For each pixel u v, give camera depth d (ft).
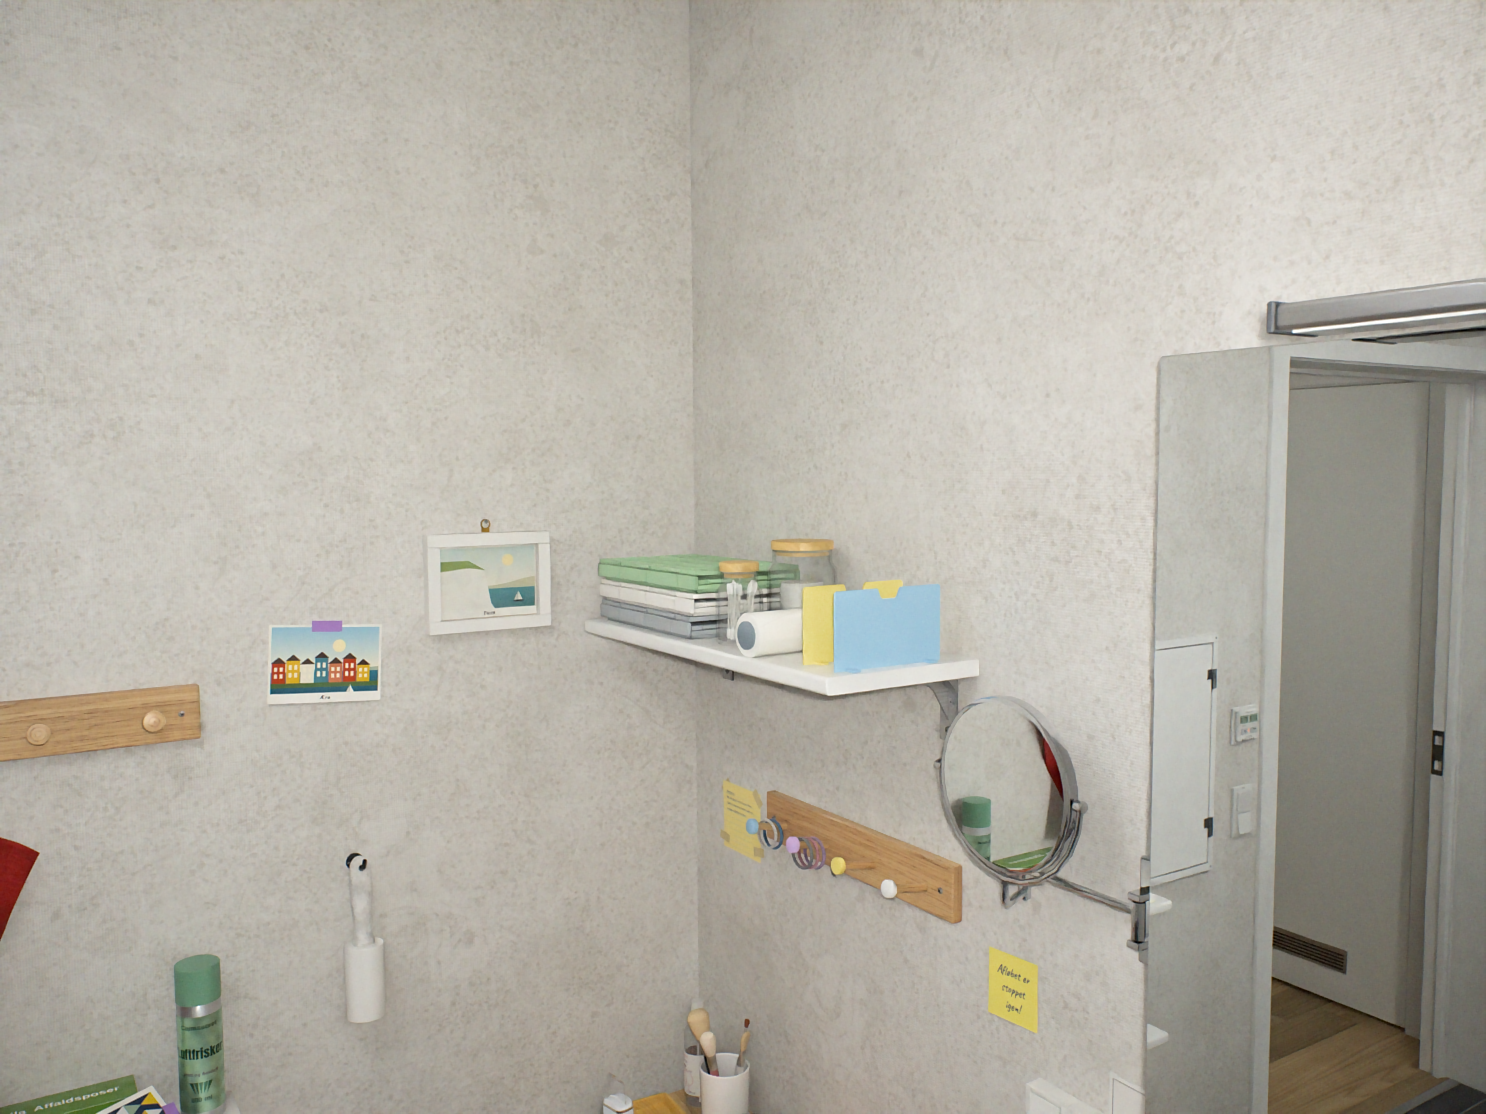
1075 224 4.028
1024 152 4.206
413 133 5.374
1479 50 2.933
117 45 4.730
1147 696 3.870
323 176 5.178
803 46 5.275
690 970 6.451
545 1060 6.019
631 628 5.433
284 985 5.306
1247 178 3.480
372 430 5.359
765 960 5.899
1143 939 3.798
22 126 4.577
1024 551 4.297
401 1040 5.610
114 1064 4.957
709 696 6.237
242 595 5.109
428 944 5.651
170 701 4.936
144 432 4.868
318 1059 5.408
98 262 4.742
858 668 4.286
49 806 4.770
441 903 5.673
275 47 5.042
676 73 6.064
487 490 5.666
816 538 5.368
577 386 5.881
